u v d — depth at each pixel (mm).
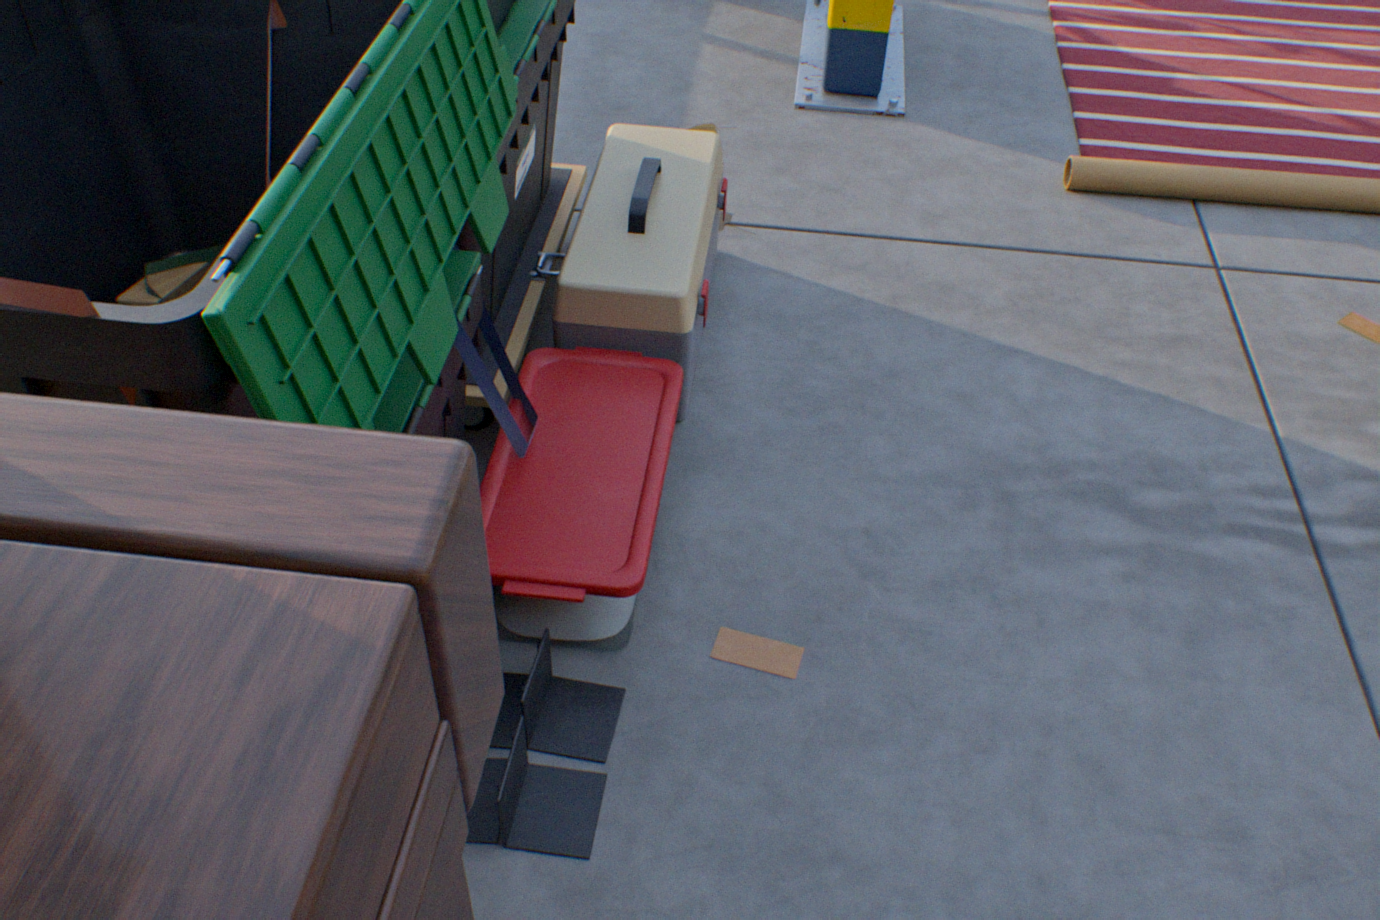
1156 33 2738
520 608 1439
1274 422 1778
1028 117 2441
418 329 998
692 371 1752
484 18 1173
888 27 2357
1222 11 2840
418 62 1016
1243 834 1283
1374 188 2172
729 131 2360
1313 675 1439
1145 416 1775
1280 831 1287
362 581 390
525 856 1239
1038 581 1534
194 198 1345
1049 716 1384
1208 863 1257
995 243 2100
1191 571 1554
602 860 1238
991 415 1766
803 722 1368
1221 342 1912
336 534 404
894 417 1756
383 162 951
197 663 364
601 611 1439
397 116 980
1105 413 1777
